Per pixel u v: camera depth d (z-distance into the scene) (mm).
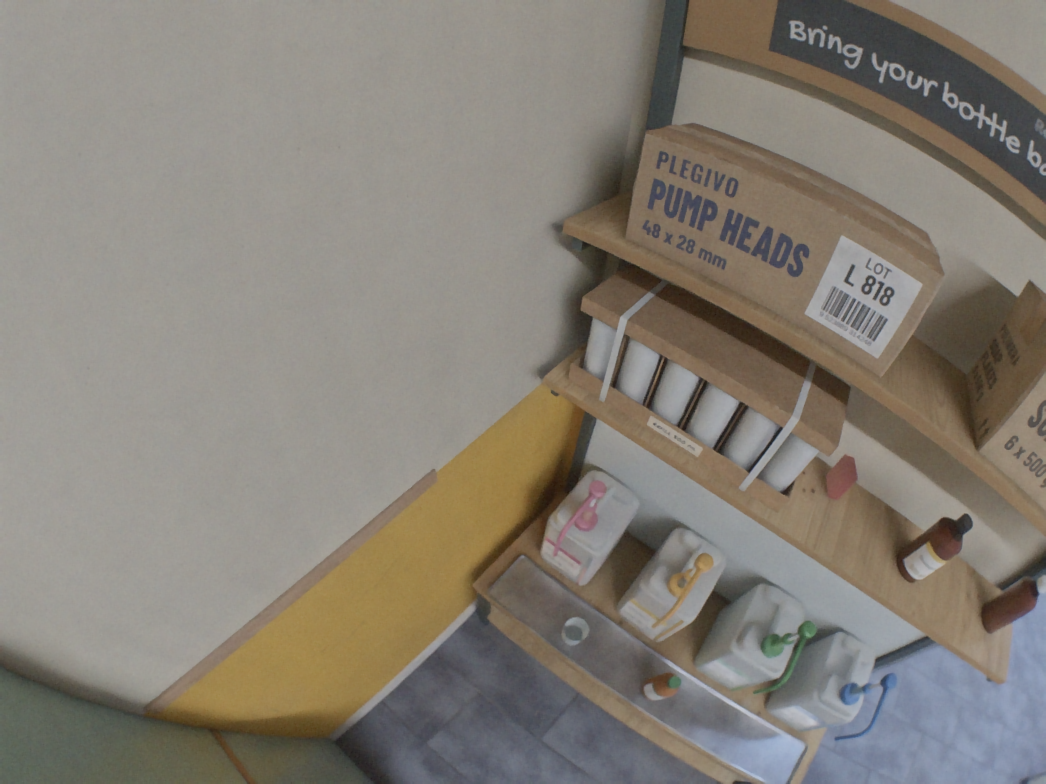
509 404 913
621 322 690
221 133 251
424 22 322
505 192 560
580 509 943
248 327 366
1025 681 936
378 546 777
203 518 412
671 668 1072
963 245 408
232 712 617
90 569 290
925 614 494
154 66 176
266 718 741
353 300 458
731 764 835
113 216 212
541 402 1047
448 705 1361
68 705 245
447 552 1075
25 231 153
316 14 246
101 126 169
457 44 365
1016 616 366
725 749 879
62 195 168
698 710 975
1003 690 981
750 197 437
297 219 352
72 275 202
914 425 398
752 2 413
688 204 495
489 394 821
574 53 496
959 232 404
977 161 313
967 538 571
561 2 420
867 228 357
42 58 99
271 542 529
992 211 343
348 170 366
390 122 369
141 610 366
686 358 641
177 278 283
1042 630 1118
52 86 119
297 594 623
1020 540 457
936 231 434
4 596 186
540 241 689
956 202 386
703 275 541
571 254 792
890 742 1057
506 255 639
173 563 393
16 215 141
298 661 740
